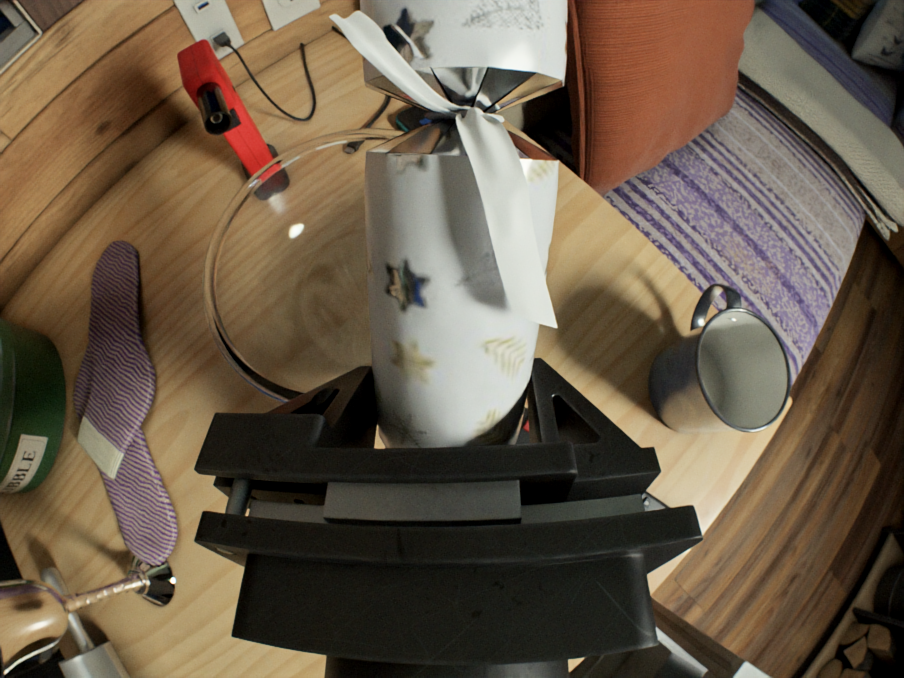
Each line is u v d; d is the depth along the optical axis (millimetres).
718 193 516
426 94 76
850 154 477
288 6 358
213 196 355
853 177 508
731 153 541
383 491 77
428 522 73
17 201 275
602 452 101
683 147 539
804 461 827
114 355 292
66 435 286
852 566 725
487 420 114
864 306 952
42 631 121
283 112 361
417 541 67
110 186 369
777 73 516
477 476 75
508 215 77
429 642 57
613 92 352
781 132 563
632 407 294
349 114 380
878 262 1003
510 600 61
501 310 97
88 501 269
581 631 55
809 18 745
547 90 89
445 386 105
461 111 84
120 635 234
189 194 357
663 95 363
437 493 76
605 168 435
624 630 54
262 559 68
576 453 102
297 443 83
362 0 72
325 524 70
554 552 63
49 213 320
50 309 324
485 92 80
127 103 313
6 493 241
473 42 66
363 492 77
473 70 70
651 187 517
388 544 67
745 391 265
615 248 332
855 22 628
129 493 266
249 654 239
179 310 320
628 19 287
